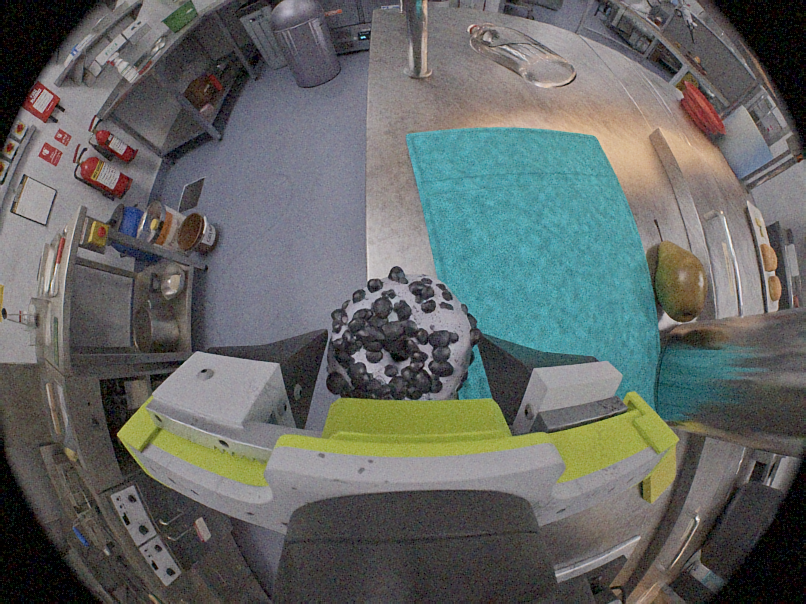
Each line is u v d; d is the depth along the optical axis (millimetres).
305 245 1185
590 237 219
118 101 468
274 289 1168
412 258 229
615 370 72
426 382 117
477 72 258
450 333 120
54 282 267
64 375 250
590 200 224
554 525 185
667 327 205
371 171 242
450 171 233
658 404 180
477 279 220
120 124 650
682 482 158
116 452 487
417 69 248
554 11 1523
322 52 1079
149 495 456
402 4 270
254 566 949
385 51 271
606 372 72
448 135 239
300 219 1204
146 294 1038
